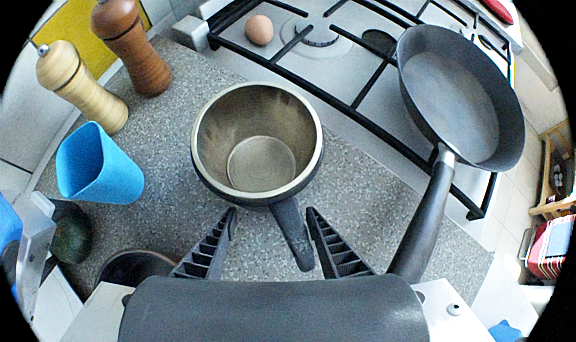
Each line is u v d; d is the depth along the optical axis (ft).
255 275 0.831
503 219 3.857
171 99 0.988
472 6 1.357
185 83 1.008
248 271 0.834
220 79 1.013
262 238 0.862
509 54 1.210
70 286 0.720
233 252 0.848
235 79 1.014
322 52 1.188
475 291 0.810
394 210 0.894
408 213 0.892
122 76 1.024
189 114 0.971
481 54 0.958
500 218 3.862
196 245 0.435
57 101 0.809
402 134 1.107
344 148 0.948
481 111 1.003
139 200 0.882
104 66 0.957
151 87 0.924
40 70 0.463
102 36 0.578
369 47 1.084
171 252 0.840
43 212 0.435
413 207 0.898
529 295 2.715
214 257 0.400
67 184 0.602
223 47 1.210
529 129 4.460
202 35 1.101
